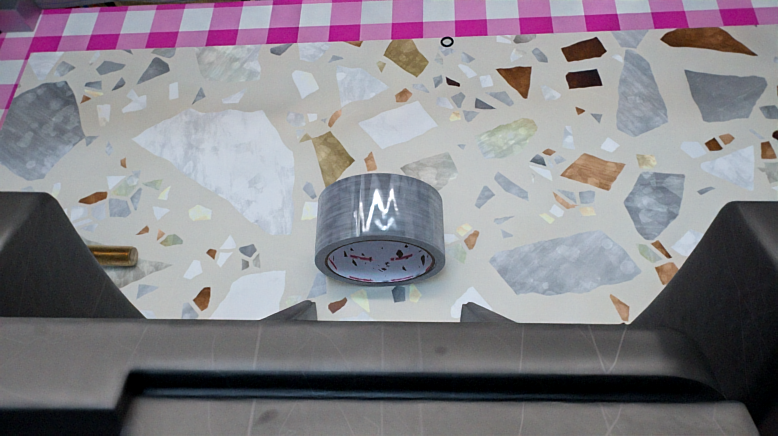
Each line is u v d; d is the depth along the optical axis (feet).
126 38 2.348
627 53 2.118
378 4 2.327
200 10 2.387
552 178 1.910
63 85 2.256
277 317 0.387
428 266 1.673
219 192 1.984
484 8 2.274
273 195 1.962
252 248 1.879
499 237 1.830
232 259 1.867
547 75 2.101
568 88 2.068
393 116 2.071
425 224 1.539
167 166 2.048
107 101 2.203
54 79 2.274
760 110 1.966
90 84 2.248
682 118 1.976
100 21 2.402
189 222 1.940
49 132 2.157
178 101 2.177
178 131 2.114
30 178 2.070
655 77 2.060
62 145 2.125
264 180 1.992
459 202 1.897
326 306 1.771
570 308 1.711
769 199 1.819
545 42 2.170
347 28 2.281
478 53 2.171
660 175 1.885
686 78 2.048
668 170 1.891
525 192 1.895
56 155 2.107
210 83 2.205
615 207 1.846
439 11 2.285
